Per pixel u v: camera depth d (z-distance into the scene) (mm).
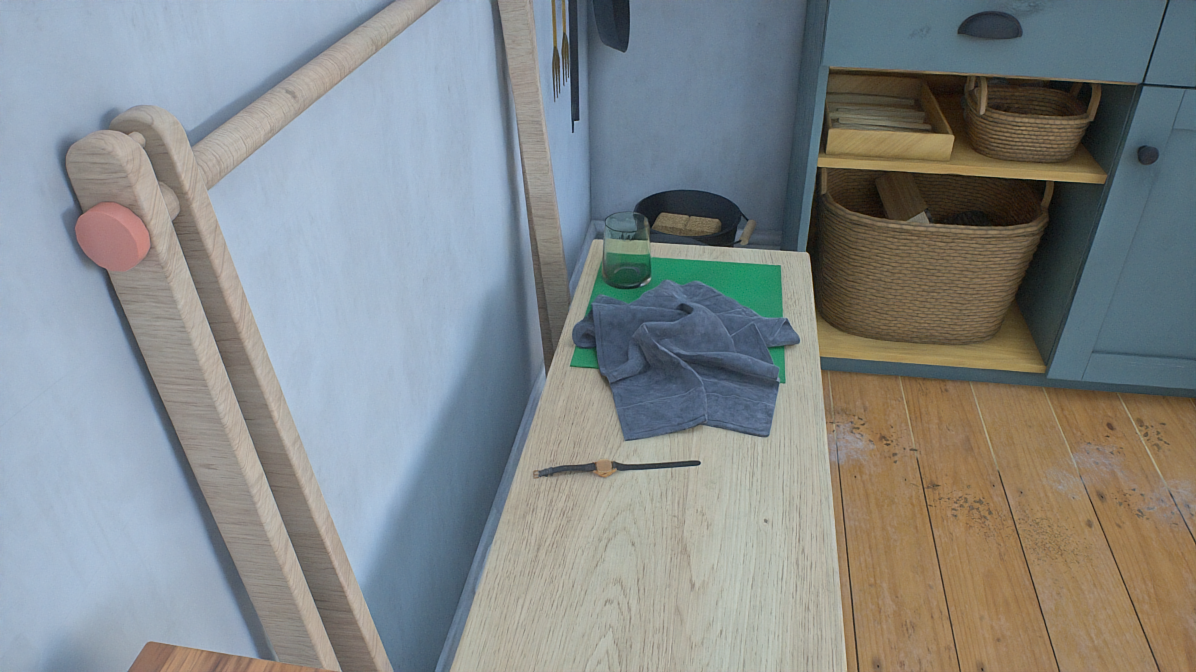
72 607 453
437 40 965
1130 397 1767
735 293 1219
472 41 1095
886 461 1625
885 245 1681
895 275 1713
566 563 826
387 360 892
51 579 437
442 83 994
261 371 536
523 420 1557
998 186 1875
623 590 799
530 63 1196
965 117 1644
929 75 1846
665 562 825
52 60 412
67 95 424
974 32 1361
